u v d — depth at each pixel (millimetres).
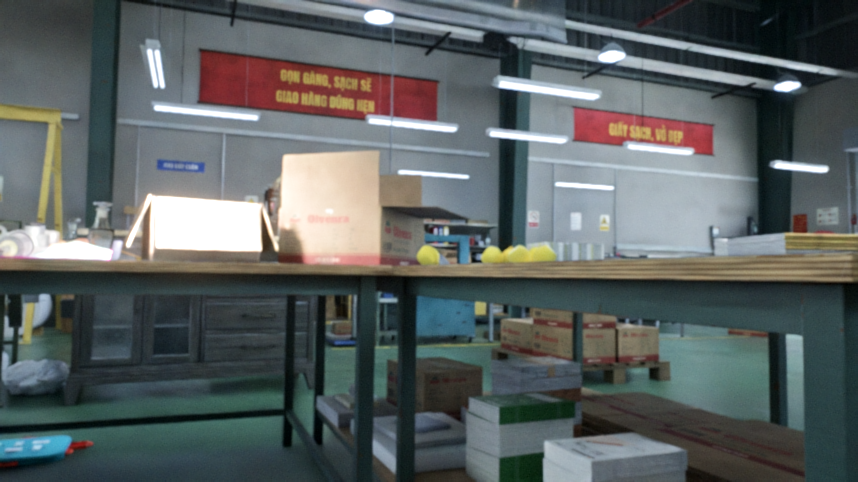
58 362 3828
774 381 2089
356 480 1488
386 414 2334
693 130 11934
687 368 5118
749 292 624
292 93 9192
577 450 1302
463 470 1781
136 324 3551
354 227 1950
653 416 2134
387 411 2336
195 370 3669
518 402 1680
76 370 3412
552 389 1981
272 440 2732
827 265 508
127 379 3503
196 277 1387
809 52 11923
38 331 6982
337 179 1976
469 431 1736
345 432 2190
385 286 1792
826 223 11344
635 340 4423
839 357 527
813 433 546
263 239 1837
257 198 8944
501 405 1634
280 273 1417
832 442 530
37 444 2501
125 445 2621
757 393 4033
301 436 2260
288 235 2016
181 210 1613
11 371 3632
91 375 3437
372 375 1512
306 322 3980
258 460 2438
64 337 6805
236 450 2571
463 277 1281
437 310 6702
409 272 1482
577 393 2024
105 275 1322
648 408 2265
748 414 3399
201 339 3701
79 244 1449
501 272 1042
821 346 542
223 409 3338
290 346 2659
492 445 1627
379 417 2134
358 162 1959
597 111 11149
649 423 2031
